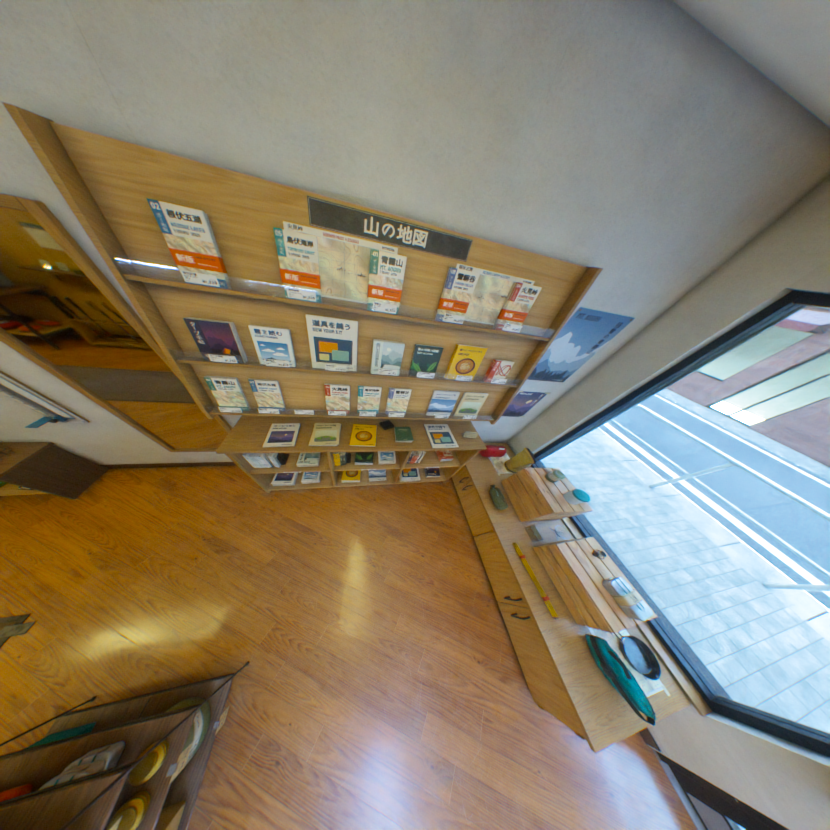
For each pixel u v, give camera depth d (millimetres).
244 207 557
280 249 611
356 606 1230
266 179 544
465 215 650
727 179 657
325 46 416
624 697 826
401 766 872
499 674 1122
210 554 1296
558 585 1130
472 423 1710
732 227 769
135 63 407
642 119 539
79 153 463
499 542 1298
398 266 682
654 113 534
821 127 590
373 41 418
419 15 403
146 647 989
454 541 1618
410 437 1325
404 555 1482
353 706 964
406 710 981
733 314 846
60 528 1265
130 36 387
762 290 786
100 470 1523
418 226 639
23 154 472
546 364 1243
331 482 1737
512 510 1478
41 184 507
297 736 883
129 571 1175
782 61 474
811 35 425
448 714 994
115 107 440
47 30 375
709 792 873
